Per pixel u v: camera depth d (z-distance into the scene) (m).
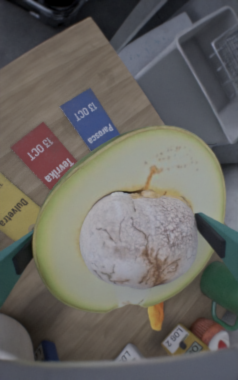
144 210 0.086
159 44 0.748
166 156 0.094
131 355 0.304
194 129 0.662
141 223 0.080
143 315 0.337
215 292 0.358
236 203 0.702
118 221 0.079
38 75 0.235
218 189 0.110
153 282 0.088
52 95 0.245
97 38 0.264
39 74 0.235
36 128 0.238
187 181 0.102
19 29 0.931
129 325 0.326
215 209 0.113
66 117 0.255
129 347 0.318
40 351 0.243
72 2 0.923
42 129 0.241
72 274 0.097
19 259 0.080
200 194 0.107
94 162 0.084
